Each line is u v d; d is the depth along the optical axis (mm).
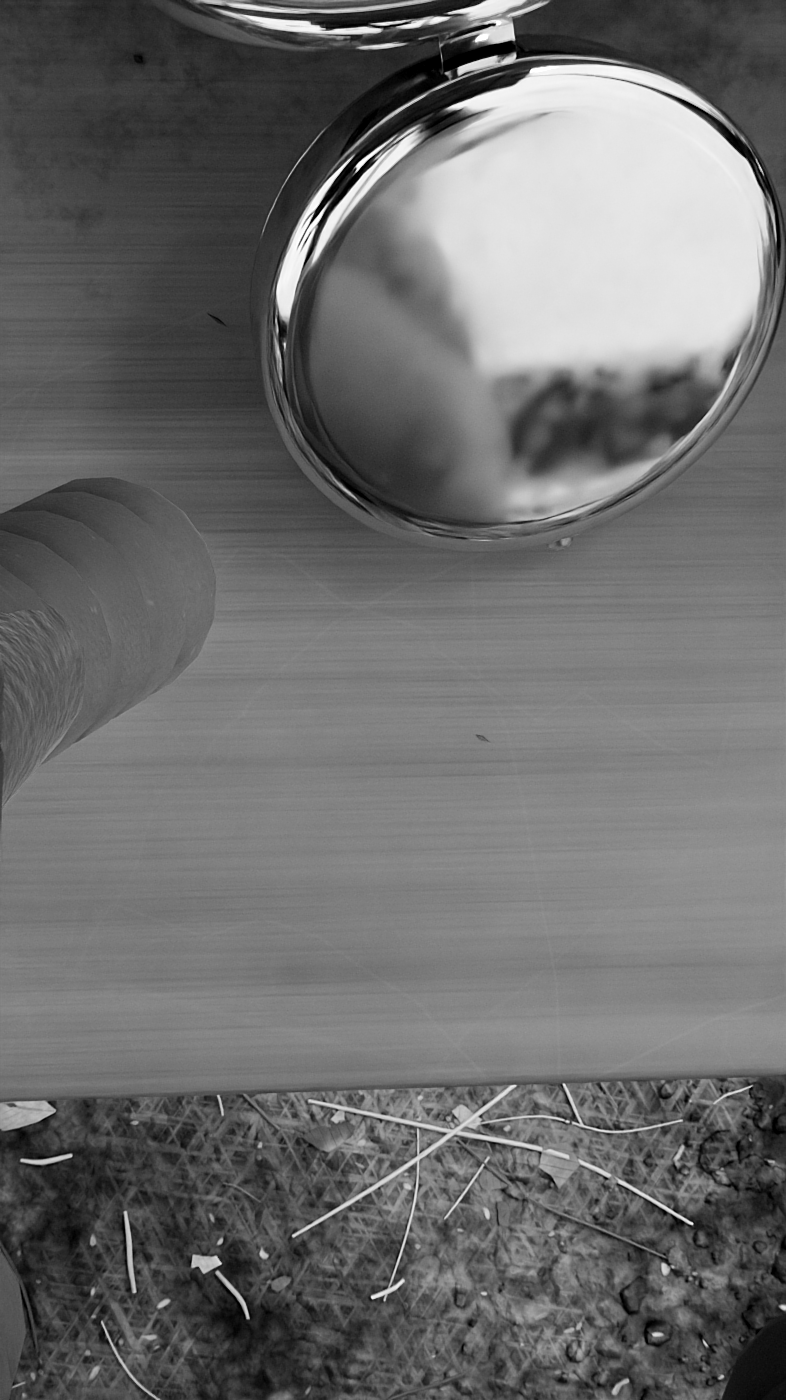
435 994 378
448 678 380
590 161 353
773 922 384
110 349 378
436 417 362
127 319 378
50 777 374
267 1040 375
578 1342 1303
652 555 384
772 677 385
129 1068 373
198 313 379
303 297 351
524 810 381
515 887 380
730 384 370
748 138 389
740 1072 383
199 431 378
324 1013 376
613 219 357
